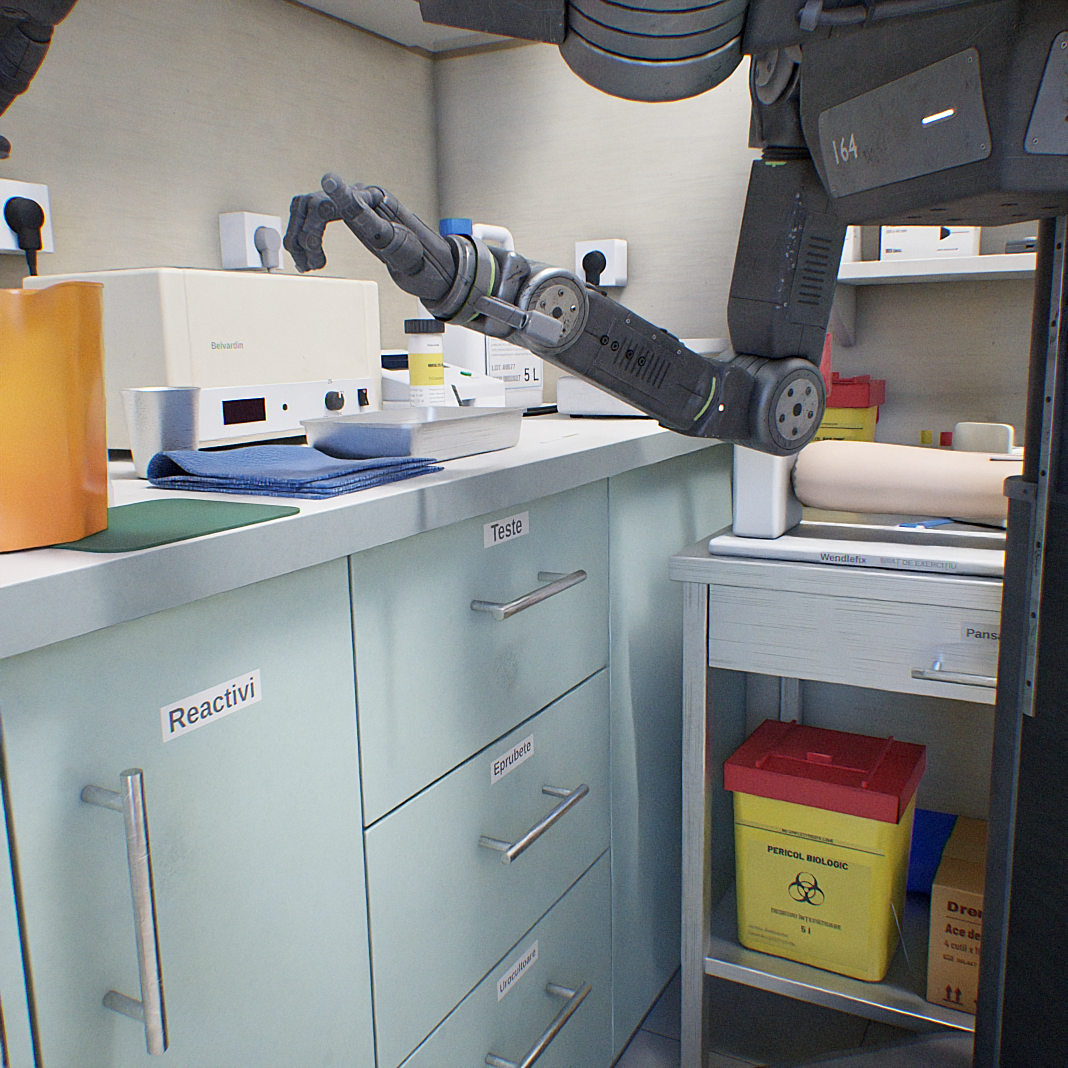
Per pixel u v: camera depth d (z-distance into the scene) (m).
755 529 1.199
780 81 0.889
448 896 0.938
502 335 0.776
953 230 1.307
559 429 1.287
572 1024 1.201
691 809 1.272
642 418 1.435
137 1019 0.591
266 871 0.721
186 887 0.656
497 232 1.639
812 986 1.248
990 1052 0.973
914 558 1.096
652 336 0.858
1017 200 0.682
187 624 0.641
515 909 1.055
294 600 0.727
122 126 1.263
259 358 1.066
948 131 0.667
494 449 1.042
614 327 0.831
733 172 1.612
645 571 1.304
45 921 0.566
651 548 1.316
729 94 1.594
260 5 1.450
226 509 0.695
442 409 1.138
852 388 1.449
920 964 1.287
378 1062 0.859
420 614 0.867
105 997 0.604
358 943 0.822
